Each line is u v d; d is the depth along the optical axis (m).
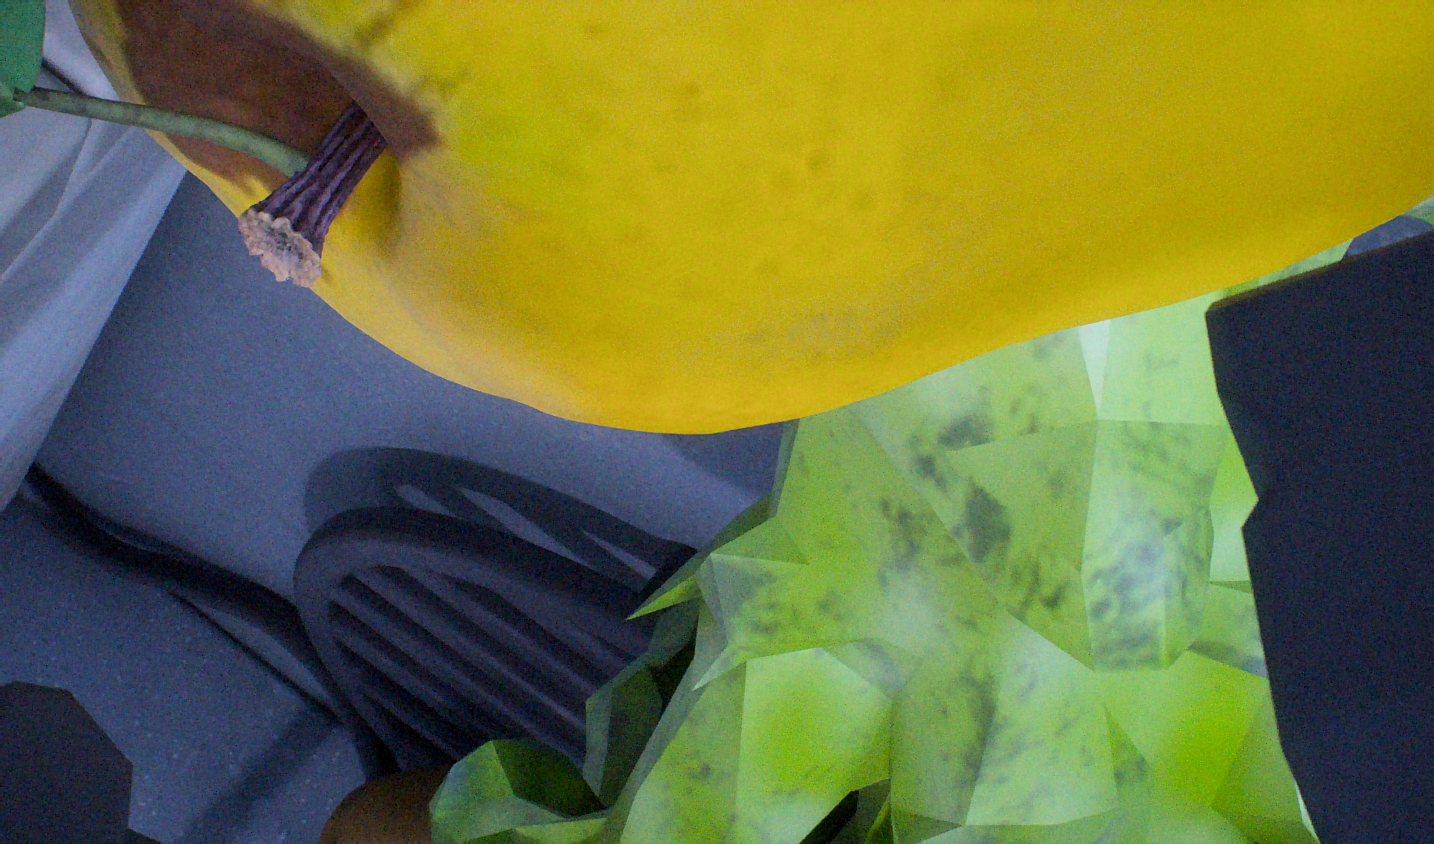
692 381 0.123
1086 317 0.137
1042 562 0.204
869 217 0.117
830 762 0.240
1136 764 0.230
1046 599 0.205
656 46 0.110
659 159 0.113
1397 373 0.061
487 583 0.448
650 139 0.112
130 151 0.303
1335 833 0.056
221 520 0.575
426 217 0.121
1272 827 0.234
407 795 0.503
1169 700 0.227
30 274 0.301
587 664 0.465
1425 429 0.059
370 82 0.114
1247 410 0.062
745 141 0.113
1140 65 0.117
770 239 0.116
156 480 0.580
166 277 0.479
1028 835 0.228
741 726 0.238
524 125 0.112
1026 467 0.206
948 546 0.219
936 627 0.225
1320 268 0.066
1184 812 0.235
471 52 0.110
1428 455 0.059
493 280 0.120
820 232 0.116
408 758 0.562
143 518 0.609
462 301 0.123
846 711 0.237
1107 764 0.227
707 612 0.237
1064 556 0.203
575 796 0.277
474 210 0.117
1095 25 0.115
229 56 0.126
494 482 0.465
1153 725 0.228
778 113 0.112
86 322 0.423
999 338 0.132
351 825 0.504
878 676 0.234
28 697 0.077
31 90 0.125
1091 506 0.203
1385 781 0.055
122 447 0.575
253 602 0.592
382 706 0.551
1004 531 0.206
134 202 0.351
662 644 0.312
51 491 0.624
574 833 0.263
